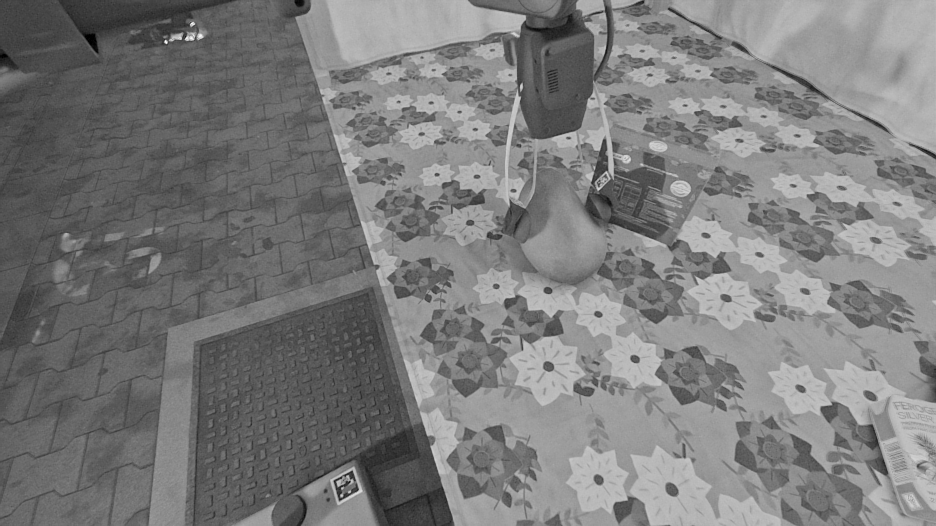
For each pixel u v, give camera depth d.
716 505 0.372
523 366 0.463
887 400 0.392
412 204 0.635
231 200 1.791
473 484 0.393
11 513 1.077
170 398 1.247
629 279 0.529
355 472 0.946
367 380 1.251
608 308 0.504
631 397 0.436
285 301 1.446
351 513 0.895
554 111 0.365
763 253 0.543
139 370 1.311
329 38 0.860
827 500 0.370
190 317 1.427
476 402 0.441
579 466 0.397
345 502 0.909
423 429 1.153
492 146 0.715
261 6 3.159
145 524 1.044
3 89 0.122
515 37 0.380
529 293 0.523
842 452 0.394
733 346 0.465
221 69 2.552
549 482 0.390
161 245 1.646
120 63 2.674
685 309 0.498
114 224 1.732
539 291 0.524
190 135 2.119
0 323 1.451
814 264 0.529
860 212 0.579
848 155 0.654
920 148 0.843
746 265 0.533
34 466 1.145
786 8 0.773
